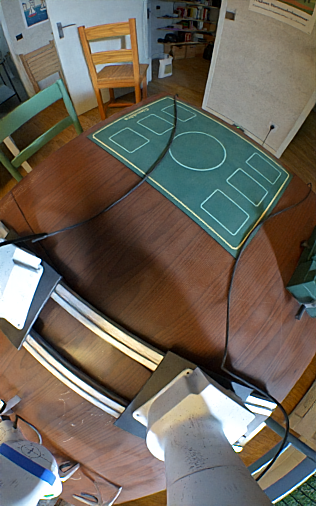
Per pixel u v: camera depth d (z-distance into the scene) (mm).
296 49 471
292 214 384
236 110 1296
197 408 170
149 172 397
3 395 232
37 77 1260
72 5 418
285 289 327
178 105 502
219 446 103
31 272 268
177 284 331
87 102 1492
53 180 402
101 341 296
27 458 70
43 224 364
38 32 773
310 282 253
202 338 301
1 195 1257
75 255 344
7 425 132
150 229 363
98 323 283
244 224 367
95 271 335
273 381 266
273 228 370
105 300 319
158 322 309
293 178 422
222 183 399
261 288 329
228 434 152
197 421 156
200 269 340
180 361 256
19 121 449
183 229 364
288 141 1141
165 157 419
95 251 347
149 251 349
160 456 141
